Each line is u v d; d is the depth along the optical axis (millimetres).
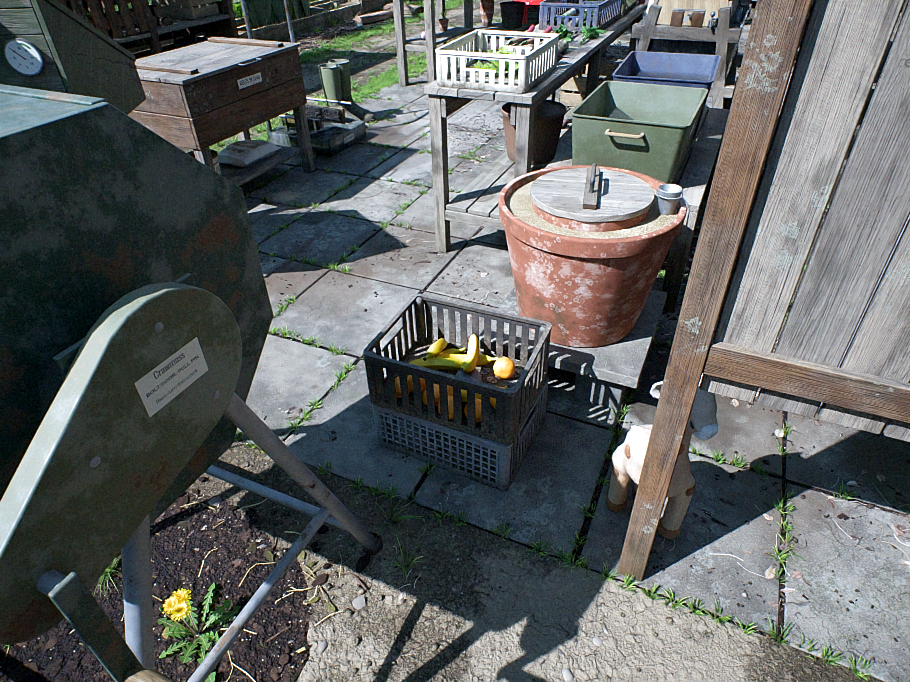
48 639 1257
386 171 3345
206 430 750
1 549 547
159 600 1319
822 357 893
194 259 800
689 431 1138
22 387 630
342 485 1573
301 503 1362
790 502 1493
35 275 615
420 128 3944
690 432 1138
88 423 595
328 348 2053
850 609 1271
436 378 1407
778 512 1469
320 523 1137
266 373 1945
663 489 1143
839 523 1442
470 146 3643
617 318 1662
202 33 4924
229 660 1213
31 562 575
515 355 1761
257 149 3151
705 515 1466
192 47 2979
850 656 1188
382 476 1588
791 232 814
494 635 1244
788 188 785
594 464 1603
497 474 1509
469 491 1542
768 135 739
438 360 1594
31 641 1255
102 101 649
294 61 3020
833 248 803
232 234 852
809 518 1454
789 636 1228
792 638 1224
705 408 1126
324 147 3531
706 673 1179
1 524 556
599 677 1179
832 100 713
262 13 6259
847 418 930
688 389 994
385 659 1212
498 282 2364
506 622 1267
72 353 601
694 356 954
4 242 581
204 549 1418
